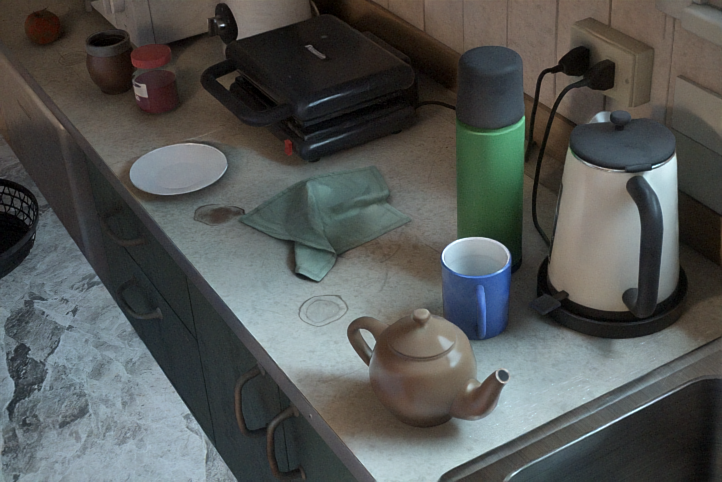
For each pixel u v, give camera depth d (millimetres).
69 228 2222
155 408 1334
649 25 1456
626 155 1283
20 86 2177
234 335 1576
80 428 1314
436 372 1210
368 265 1521
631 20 1482
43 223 1672
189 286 1694
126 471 1254
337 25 1871
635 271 1334
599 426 1251
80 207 2104
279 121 1768
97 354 1421
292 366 1364
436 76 1933
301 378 1346
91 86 2002
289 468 1559
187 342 1817
